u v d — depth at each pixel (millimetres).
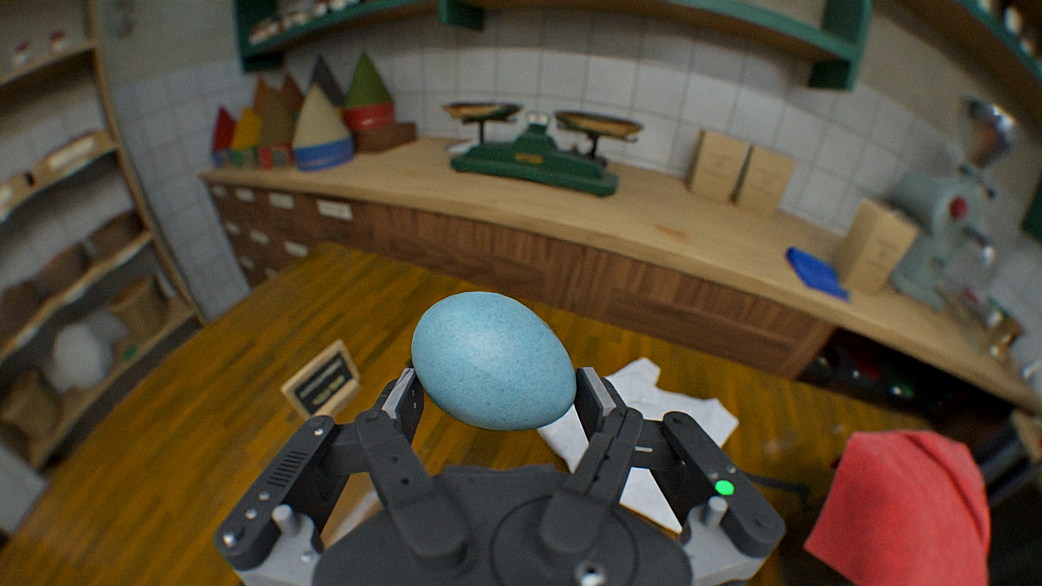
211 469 255
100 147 432
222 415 312
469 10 710
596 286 584
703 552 56
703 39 625
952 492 94
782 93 615
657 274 522
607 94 828
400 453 77
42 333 399
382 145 881
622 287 564
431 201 604
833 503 165
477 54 874
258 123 851
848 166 624
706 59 656
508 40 817
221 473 255
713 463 77
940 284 595
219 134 866
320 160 744
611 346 466
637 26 672
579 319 509
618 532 60
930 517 90
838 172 651
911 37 304
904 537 93
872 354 856
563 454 314
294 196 786
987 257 241
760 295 459
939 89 327
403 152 891
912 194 450
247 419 316
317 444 82
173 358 363
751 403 386
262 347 411
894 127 481
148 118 646
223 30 759
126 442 235
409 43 908
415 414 129
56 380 455
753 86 643
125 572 122
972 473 91
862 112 518
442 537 51
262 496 58
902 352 787
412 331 466
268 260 1079
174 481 227
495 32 811
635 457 102
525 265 611
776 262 497
